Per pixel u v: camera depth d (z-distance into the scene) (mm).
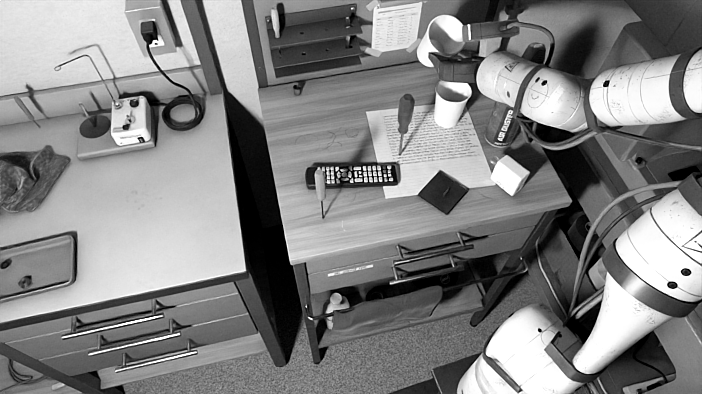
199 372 1684
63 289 948
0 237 1009
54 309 926
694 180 456
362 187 1064
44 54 1069
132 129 1086
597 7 1330
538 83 636
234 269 970
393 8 1124
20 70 1088
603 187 1207
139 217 1035
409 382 1666
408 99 951
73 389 1465
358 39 1176
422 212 1029
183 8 1016
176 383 1665
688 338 1029
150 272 967
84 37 1058
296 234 1001
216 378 1674
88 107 1187
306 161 1102
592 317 1535
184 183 1082
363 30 1157
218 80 1193
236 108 1332
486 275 1878
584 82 629
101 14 1024
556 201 1043
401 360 1705
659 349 1517
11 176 1050
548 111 623
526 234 1188
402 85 1231
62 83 1140
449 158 1105
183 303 1084
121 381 1477
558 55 1454
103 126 1140
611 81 553
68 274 960
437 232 1018
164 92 1202
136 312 1067
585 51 1466
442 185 1055
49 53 1070
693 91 463
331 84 1233
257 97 1316
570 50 1448
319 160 1103
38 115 1172
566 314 1571
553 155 1397
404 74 1252
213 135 1156
